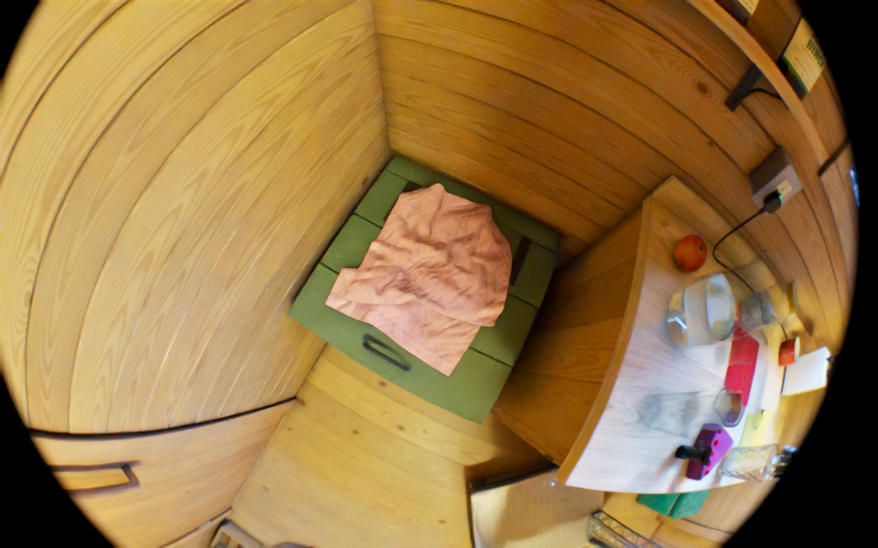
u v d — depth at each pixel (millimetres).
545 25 316
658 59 244
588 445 265
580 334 515
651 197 432
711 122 244
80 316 143
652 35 223
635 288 378
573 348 510
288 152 451
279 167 447
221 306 434
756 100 148
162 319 297
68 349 114
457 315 622
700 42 173
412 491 838
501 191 733
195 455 415
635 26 230
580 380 412
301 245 629
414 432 966
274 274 574
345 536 699
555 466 755
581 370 429
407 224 724
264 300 569
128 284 224
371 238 720
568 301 673
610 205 542
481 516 649
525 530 591
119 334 212
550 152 530
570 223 678
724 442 161
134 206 214
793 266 197
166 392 317
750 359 254
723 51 151
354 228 731
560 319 664
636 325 334
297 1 283
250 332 555
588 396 357
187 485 369
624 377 302
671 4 164
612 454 250
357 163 699
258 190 423
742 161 233
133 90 154
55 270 105
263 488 785
